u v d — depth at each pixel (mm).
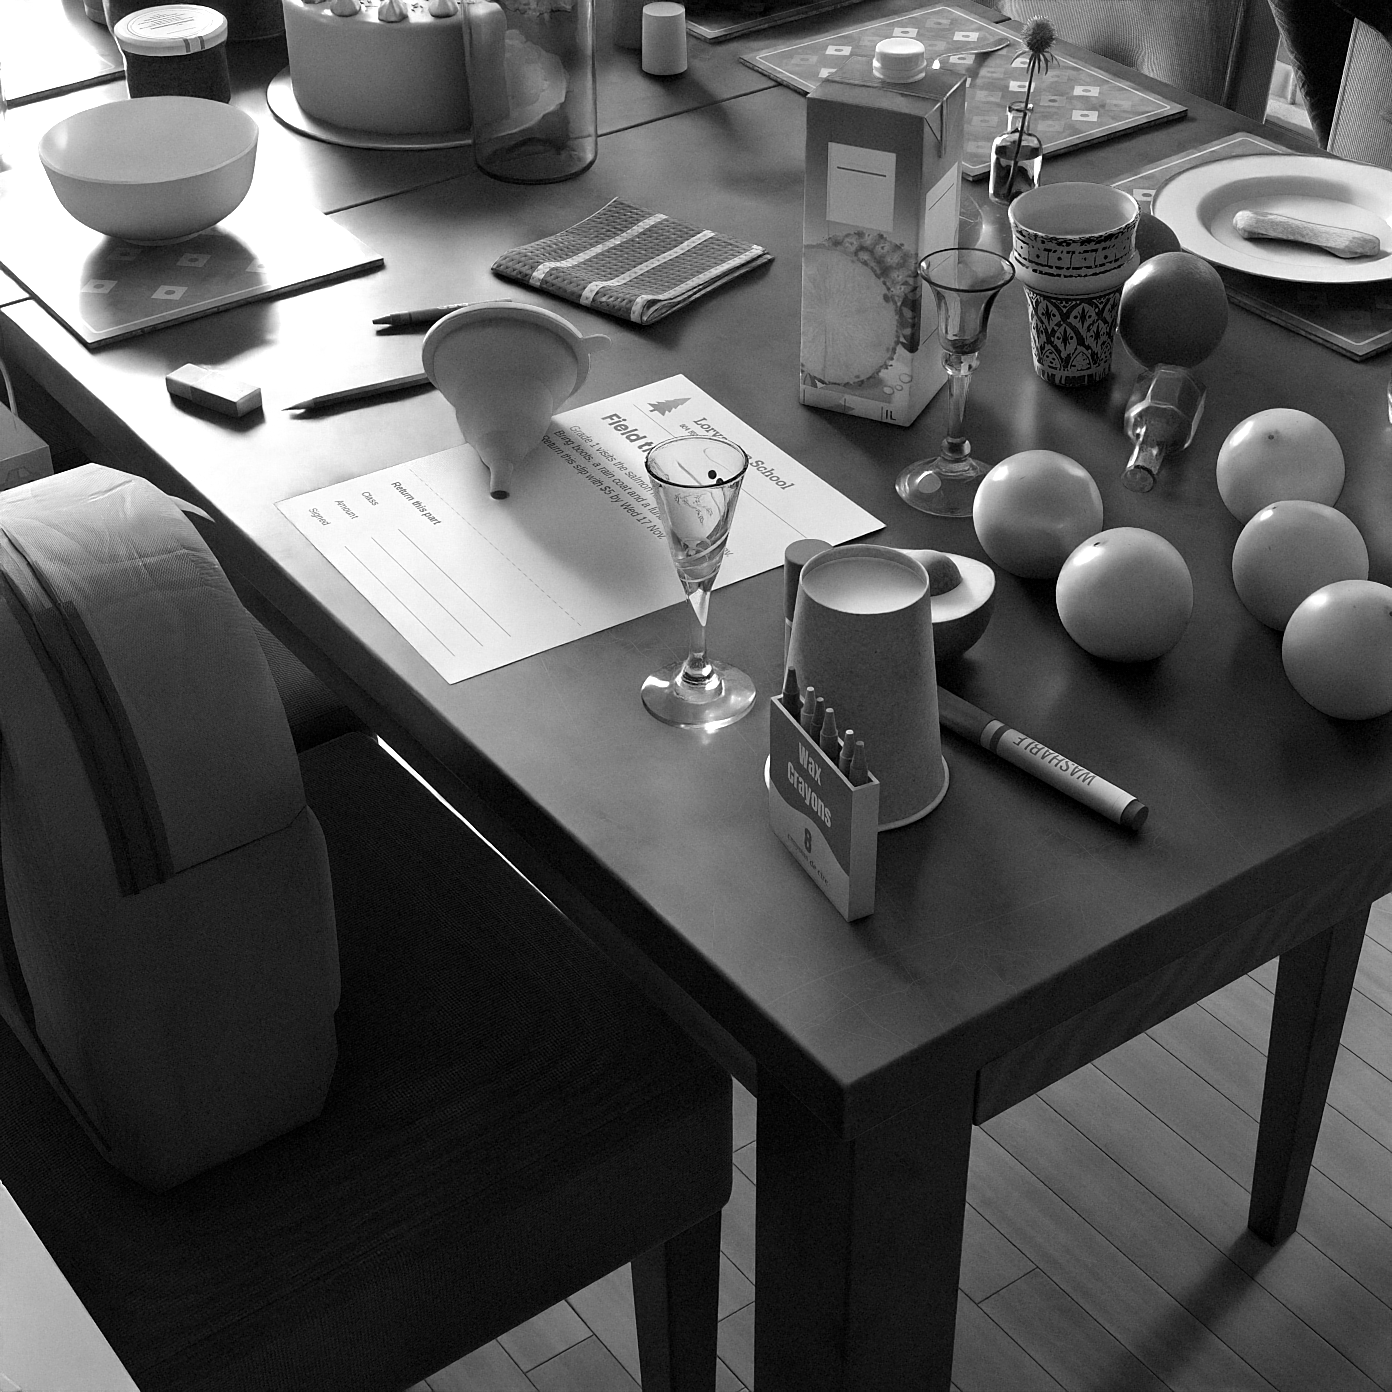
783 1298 1224
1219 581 1329
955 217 1451
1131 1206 1957
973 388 1510
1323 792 1176
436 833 1600
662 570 1342
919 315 1434
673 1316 1521
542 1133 1383
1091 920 1101
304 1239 1316
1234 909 1136
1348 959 1755
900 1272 1182
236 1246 1309
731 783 1185
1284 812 1164
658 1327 1538
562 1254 1407
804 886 1122
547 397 1419
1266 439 1328
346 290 1627
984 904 1111
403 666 1269
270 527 1382
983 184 1760
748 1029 1071
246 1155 1356
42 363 1570
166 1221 1320
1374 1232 1933
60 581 1190
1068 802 1171
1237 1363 1829
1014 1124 2032
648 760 1201
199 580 1210
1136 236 1535
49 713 1160
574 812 1168
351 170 1789
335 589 1329
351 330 1580
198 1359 1264
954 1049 1050
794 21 2031
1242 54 2225
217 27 1846
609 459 1441
